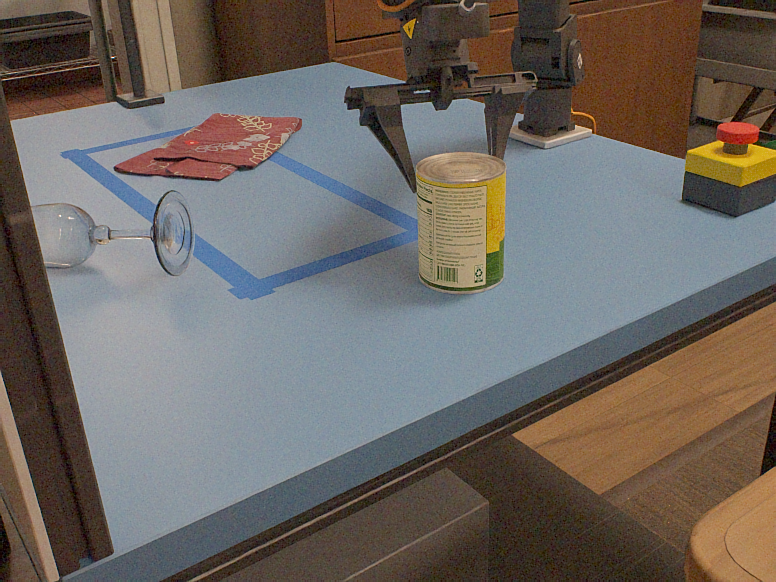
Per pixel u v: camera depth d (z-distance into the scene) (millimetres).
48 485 427
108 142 1186
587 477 1659
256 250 830
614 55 2147
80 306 737
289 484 523
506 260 788
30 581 1469
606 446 1744
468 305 711
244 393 605
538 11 1012
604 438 1768
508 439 1404
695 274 747
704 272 749
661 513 1561
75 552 451
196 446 551
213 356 653
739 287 758
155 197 977
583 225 855
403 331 676
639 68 2219
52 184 1033
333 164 1059
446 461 619
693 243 805
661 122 2349
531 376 627
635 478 1647
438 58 725
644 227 844
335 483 546
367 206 925
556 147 1086
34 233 380
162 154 1084
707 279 737
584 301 709
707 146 894
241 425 570
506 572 1143
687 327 749
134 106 1350
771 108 3383
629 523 1217
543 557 1165
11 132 361
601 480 1650
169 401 599
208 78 2143
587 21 2051
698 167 877
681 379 1953
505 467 1340
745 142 851
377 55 1740
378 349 653
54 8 4820
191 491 512
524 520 1231
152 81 2048
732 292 754
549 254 796
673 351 749
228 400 598
